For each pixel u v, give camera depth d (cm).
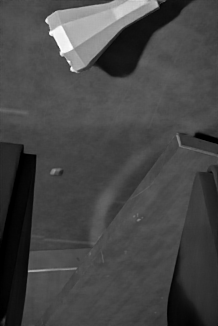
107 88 23.2
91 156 25.5
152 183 24.6
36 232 28.4
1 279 7.7
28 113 23.6
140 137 25.1
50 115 23.8
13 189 9.1
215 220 9.2
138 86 23.3
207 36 22.1
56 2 20.5
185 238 10.8
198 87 23.7
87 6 20.0
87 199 27.3
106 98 23.5
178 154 23.7
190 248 10.3
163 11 21.2
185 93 23.8
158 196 25.2
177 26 21.7
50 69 22.3
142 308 30.9
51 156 25.3
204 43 22.3
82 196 27.1
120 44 21.9
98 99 23.5
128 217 25.9
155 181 24.6
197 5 21.2
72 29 19.6
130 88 23.3
